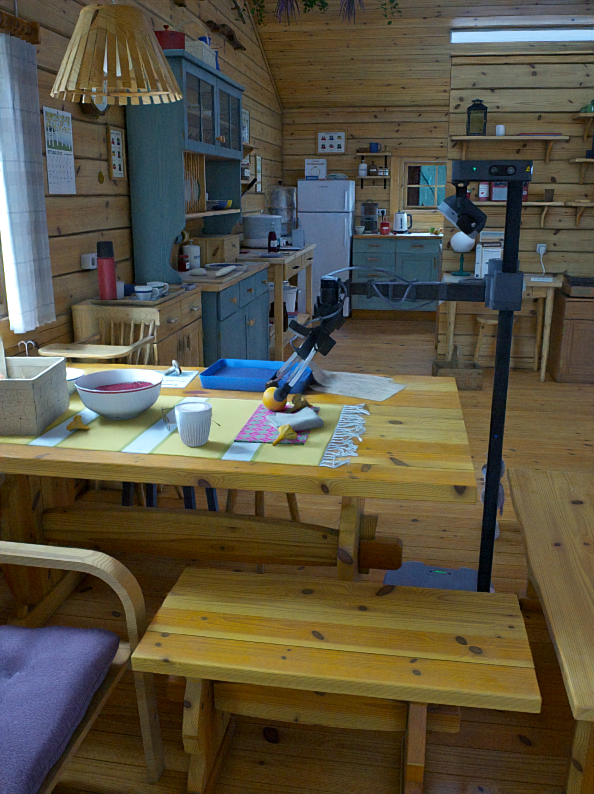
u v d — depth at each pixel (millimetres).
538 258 5306
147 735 1603
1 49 2257
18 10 2571
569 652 1428
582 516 2035
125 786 1626
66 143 2985
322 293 1928
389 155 7607
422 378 2364
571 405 4570
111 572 1508
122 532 2190
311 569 2590
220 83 4119
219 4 5144
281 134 7734
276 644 1445
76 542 2228
